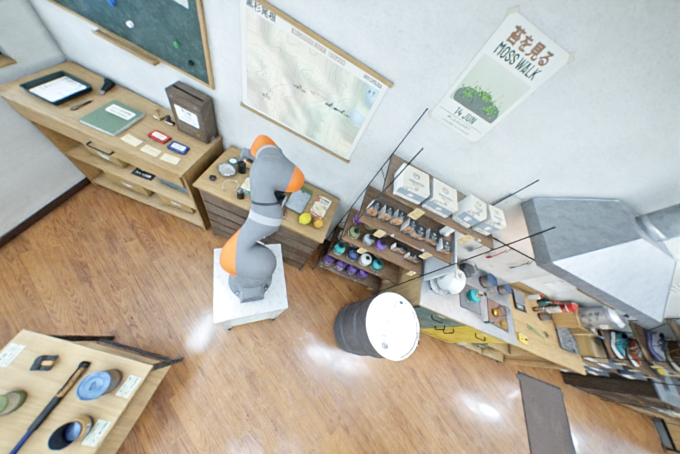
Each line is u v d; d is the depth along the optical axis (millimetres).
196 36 1062
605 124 921
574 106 900
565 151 1049
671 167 984
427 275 1730
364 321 1574
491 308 1905
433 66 918
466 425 2202
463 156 1210
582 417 2831
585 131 961
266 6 895
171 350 1608
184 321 1711
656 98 816
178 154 1379
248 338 1822
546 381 2868
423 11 795
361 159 1416
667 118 853
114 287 1642
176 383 1542
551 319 2045
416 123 1095
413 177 1088
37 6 1167
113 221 1823
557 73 833
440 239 1500
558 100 898
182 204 1894
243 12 939
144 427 1398
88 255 1666
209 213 1675
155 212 1976
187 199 1735
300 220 1502
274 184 854
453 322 1807
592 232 1091
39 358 901
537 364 2312
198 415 1513
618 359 2121
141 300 1668
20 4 1136
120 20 1097
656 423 3332
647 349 1971
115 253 1734
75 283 1570
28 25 1191
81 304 1535
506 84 900
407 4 791
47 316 1449
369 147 1326
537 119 973
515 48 807
